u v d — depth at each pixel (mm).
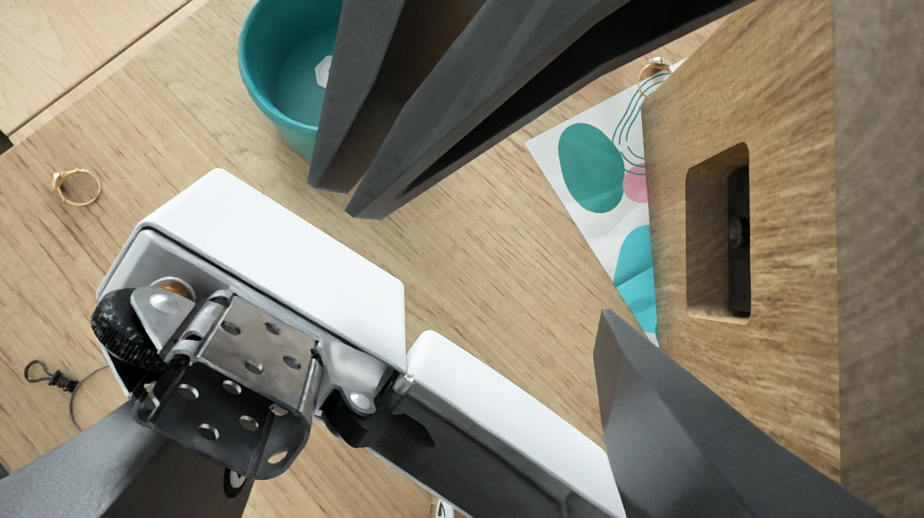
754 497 67
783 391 192
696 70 264
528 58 72
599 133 343
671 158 295
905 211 165
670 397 84
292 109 338
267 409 79
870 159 166
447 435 107
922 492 163
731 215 270
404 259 324
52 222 327
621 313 319
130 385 66
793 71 186
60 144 337
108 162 335
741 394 221
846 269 165
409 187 88
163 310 68
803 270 181
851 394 164
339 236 327
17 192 330
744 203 257
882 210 165
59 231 325
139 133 340
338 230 327
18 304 316
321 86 340
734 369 226
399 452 83
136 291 68
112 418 74
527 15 71
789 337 188
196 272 77
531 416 101
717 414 81
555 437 100
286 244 97
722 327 237
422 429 87
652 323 317
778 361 195
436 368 94
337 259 106
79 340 312
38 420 302
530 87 92
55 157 335
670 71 346
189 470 77
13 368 308
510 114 91
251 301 79
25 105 788
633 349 96
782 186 193
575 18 70
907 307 165
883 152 166
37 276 319
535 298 320
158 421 66
